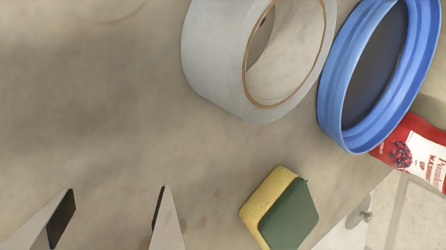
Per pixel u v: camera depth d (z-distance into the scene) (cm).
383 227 89.3
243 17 29.0
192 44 31.7
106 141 31.7
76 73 28.0
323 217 62.8
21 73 25.6
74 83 28.2
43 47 25.9
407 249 87.3
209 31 30.5
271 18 38.3
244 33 29.6
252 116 34.0
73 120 29.2
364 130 57.0
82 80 28.5
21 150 27.6
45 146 28.6
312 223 52.7
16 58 25.1
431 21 54.1
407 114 58.2
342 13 45.3
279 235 48.2
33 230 20.1
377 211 88.3
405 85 58.2
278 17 38.2
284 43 38.2
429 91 64.2
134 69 30.8
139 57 30.7
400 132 57.3
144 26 30.0
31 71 26.0
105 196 33.8
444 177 55.4
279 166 48.3
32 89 26.5
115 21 28.3
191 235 43.2
